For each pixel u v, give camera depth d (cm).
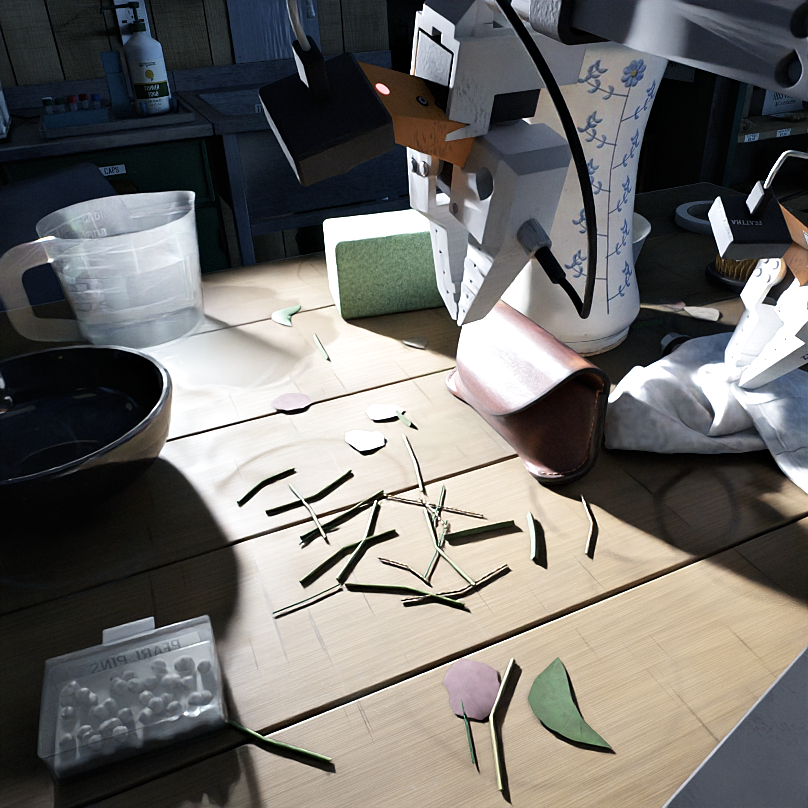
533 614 36.7
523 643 35.2
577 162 21.3
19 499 38.9
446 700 32.7
